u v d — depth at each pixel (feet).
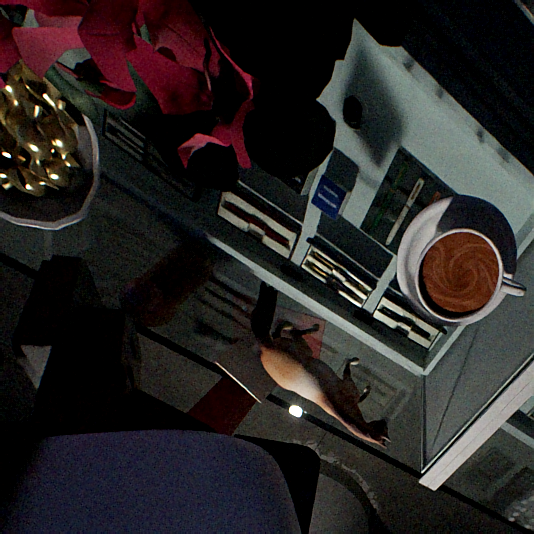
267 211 2.287
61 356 0.226
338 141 2.281
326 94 2.156
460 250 1.199
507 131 2.359
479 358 2.265
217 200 2.511
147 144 2.325
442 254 1.209
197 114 0.830
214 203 2.523
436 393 2.679
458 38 2.132
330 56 0.728
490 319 2.427
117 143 2.304
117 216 4.140
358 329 2.832
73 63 0.729
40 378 0.231
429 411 2.622
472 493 6.565
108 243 4.318
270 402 5.584
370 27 0.737
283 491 0.165
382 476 6.421
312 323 4.740
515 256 1.348
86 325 0.275
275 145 0.894
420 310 1.488
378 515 7.069
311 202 2.316
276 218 2.307
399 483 6.505
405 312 2.902
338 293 2.781
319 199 2.304
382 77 2.101
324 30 0.708
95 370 0.229
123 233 4.242
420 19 2.091
